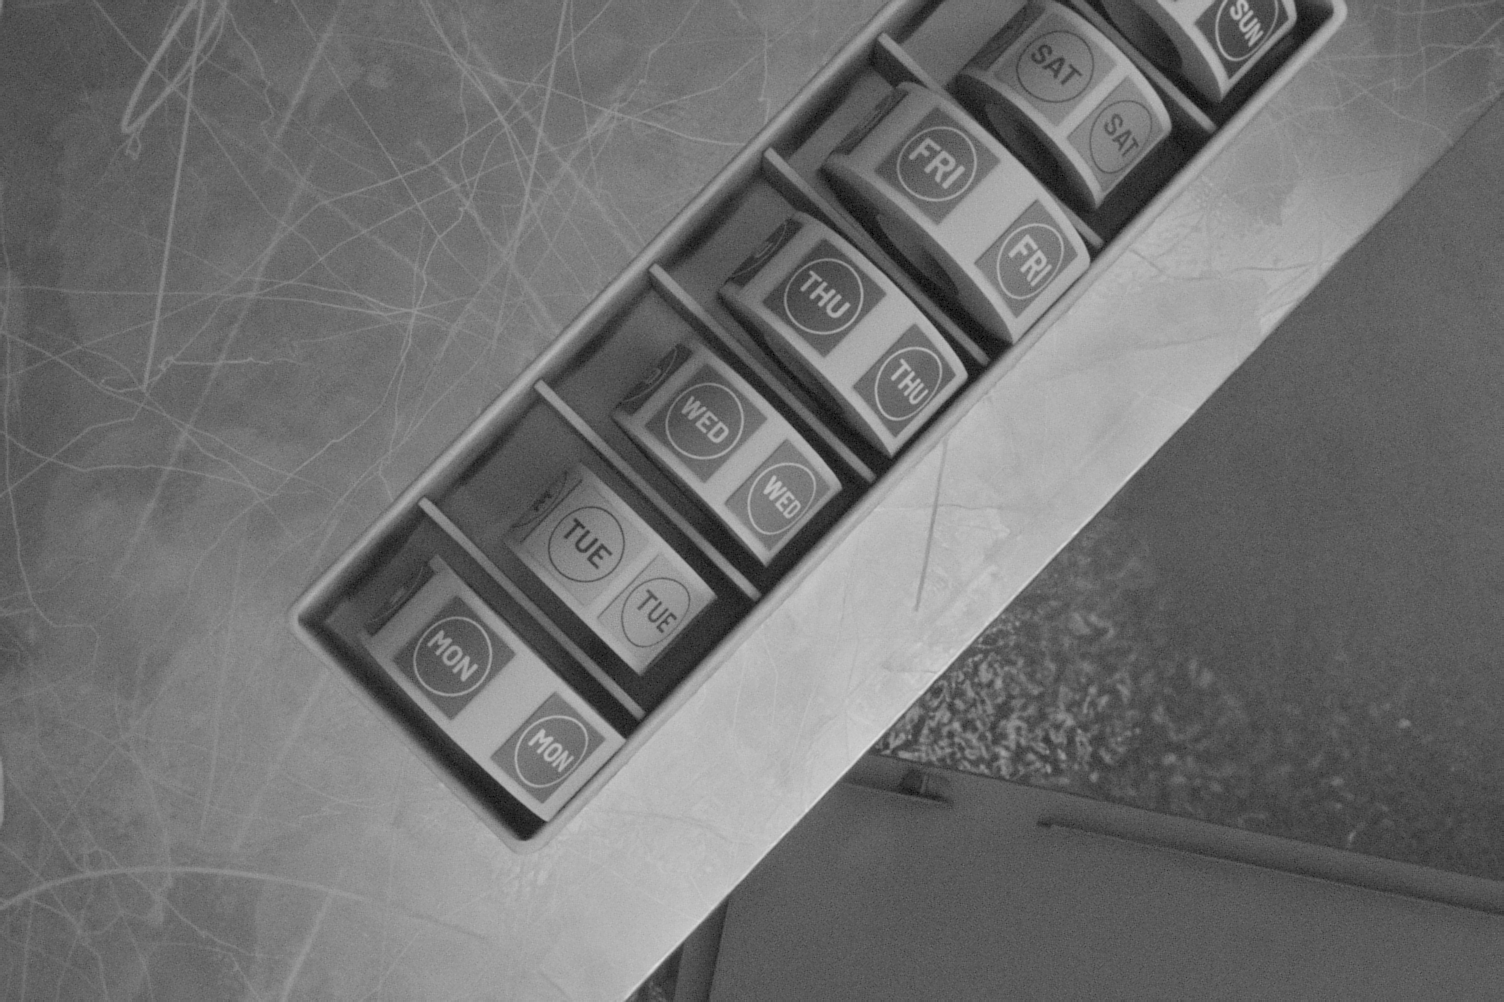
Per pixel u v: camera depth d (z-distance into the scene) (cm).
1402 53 66.3
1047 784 154.4
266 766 64.9
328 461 65.5
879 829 122.6
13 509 65.4
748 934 122.2
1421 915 122.3
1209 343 65.7
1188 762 154.5
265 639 65.2
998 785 122.8
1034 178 63.0
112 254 65.9
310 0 66.5
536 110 66.2
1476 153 157.5
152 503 65.4
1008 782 122.8
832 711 65.0
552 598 64.8
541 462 65.1
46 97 66.3
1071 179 63.0
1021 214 60.1
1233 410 156.2
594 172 66.1
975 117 65.3
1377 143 66.2
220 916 64.6
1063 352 65.7
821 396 63.8
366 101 66.3
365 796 64.8
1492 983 122.0
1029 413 65.6
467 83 66.3
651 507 64.7
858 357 60.2
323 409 65.6
